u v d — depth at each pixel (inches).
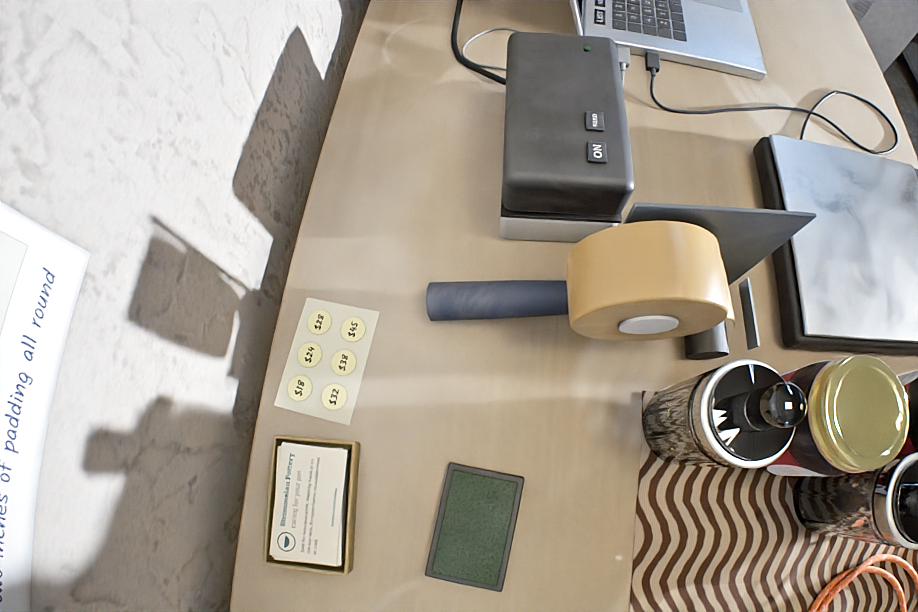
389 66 19.72
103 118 8.31
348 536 12.72
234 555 14.77
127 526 9.55
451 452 14.08
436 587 12.67
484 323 15.48
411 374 14.98
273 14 14.64
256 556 13.06
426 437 14.27
